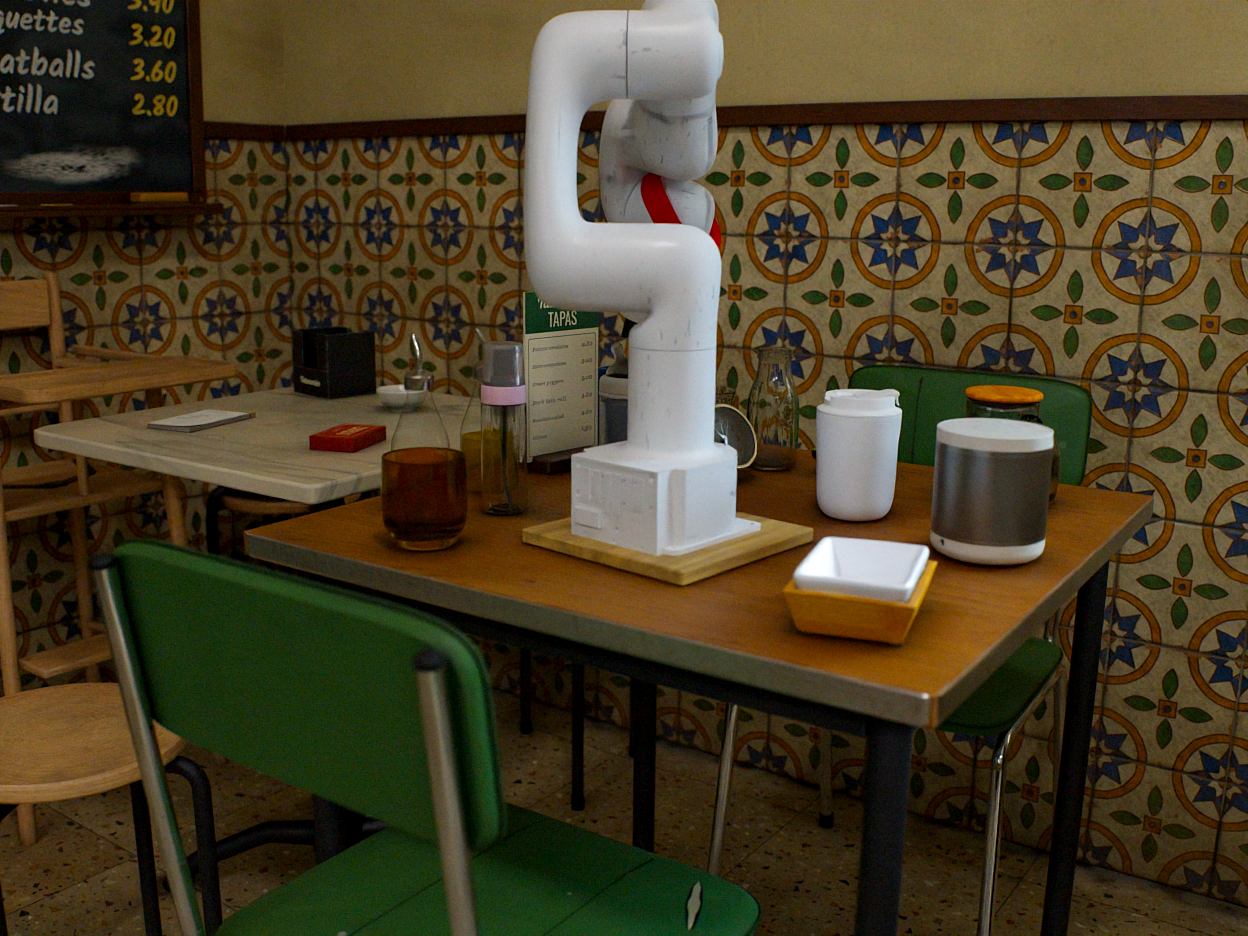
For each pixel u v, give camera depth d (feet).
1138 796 6.354
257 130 9.030
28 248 7.740
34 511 6.625
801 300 7.037
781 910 6.152
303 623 2.636
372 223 8.908
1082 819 6.552
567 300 3.629
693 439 3.673
